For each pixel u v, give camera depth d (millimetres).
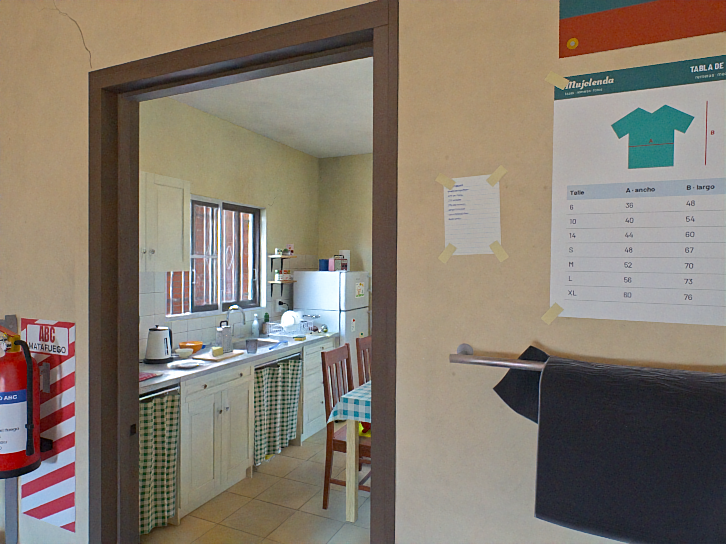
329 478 2940
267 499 3077
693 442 660
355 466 2802
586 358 824
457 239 915
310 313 4644
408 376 962
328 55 1089
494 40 886
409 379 961
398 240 969
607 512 713
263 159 4390
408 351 961
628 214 794
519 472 873
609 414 706
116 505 1393
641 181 785
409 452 962
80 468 1392
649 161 780
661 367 777
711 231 746
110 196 1365
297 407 3936
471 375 908
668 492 673
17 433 1321
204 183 3706
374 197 985
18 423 1322
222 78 1228
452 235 919
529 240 862
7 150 1533
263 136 4386
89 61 1364
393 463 972
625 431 698
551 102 845
